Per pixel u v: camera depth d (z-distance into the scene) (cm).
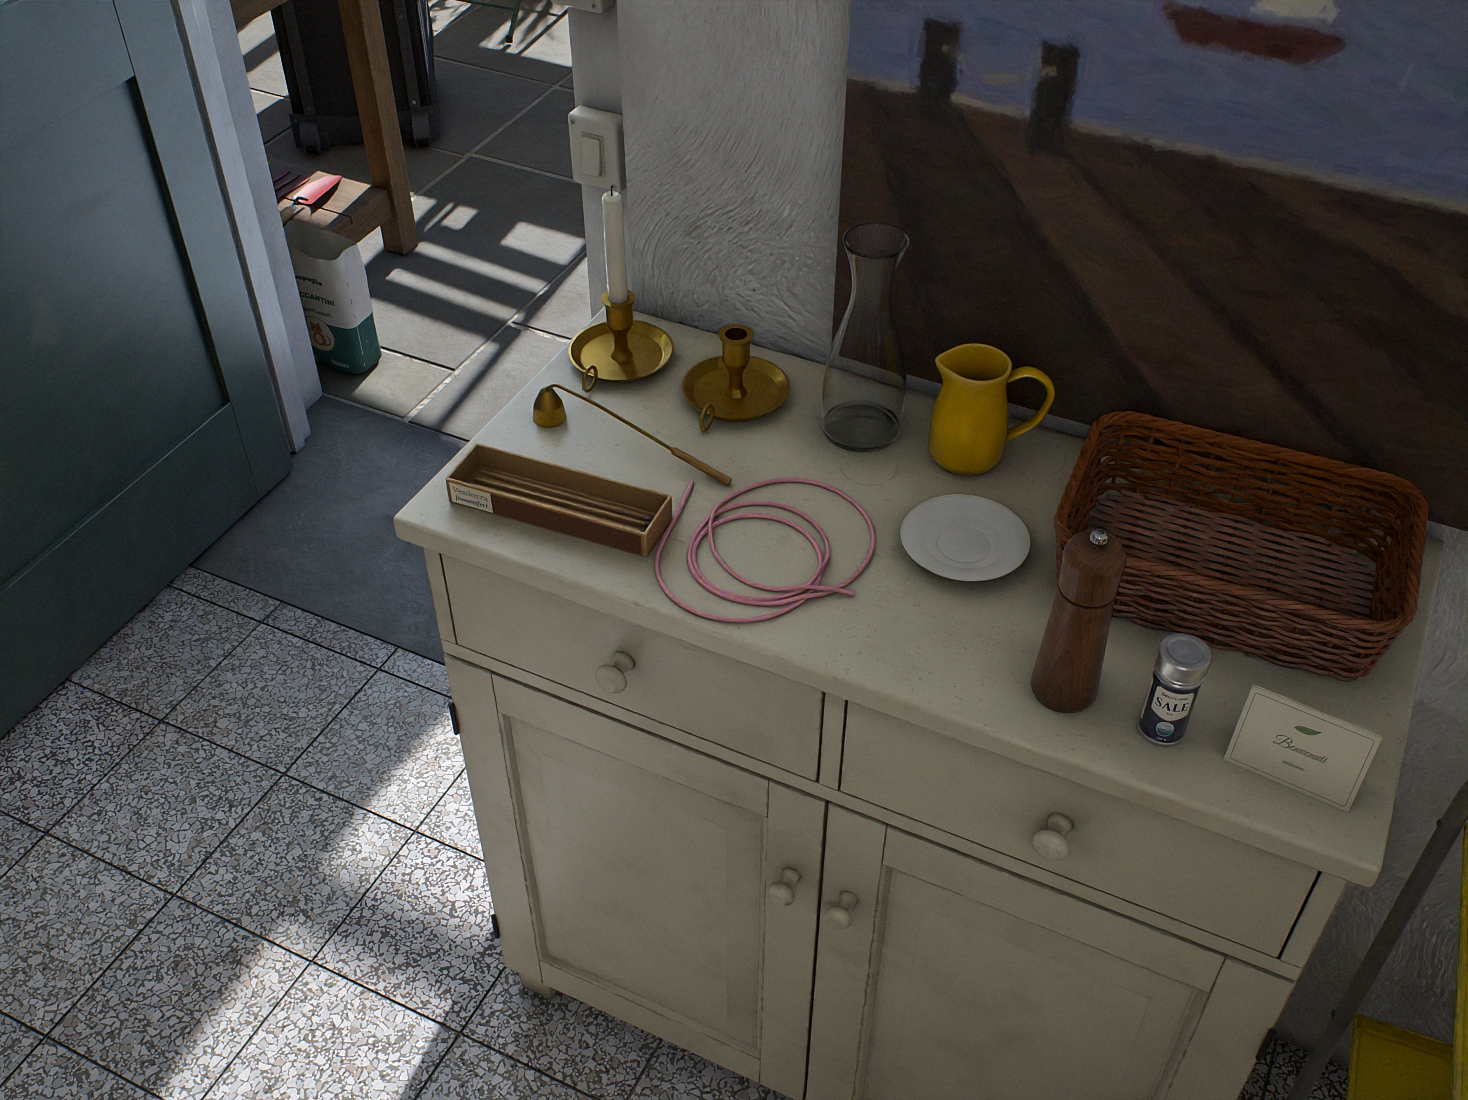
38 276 214.3
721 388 152.7
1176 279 130.1
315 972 203.5
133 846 218.8
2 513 221.3
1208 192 123.8
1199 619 124.3
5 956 205.1
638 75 146.1
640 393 152.5
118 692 241.3
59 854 217.7
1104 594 111.7
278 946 206.9
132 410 240.0
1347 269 122.6
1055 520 125.8
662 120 147.7
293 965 204.3
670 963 173.3
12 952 205.5
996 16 122.4
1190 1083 141.0
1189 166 123.1
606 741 149.1
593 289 176.5
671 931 168.3
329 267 288.4
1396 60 110.7
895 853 138.9
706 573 132.7
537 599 138.9
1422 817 160.9
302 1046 195.3
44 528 230.0
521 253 342.3
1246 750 115.8
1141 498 139.7
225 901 211.9
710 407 146.6
